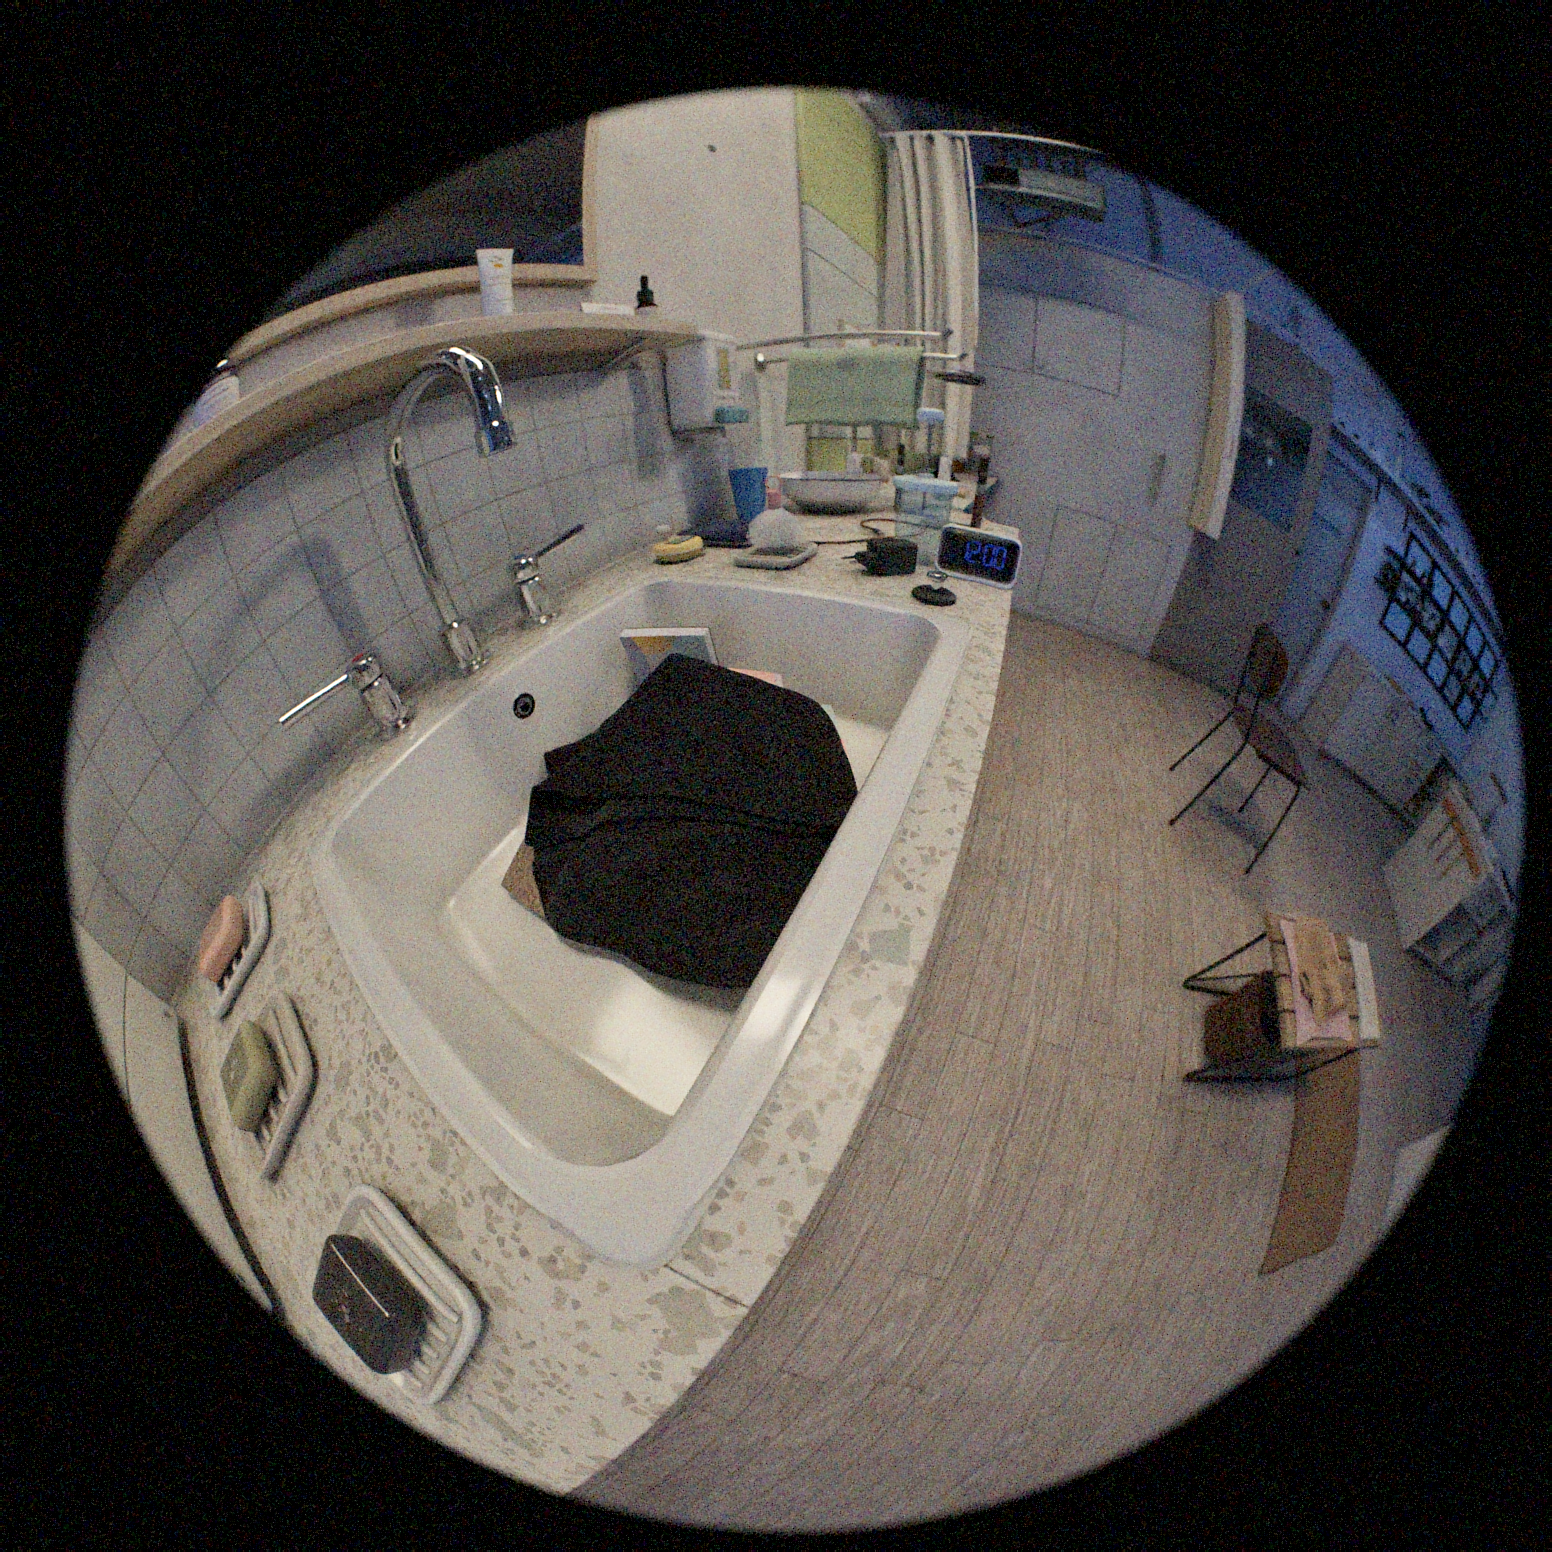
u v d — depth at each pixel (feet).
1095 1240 1.524
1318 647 4.390
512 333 0.524
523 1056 0.594
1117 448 4.358
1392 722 2.879
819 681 1.473
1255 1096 1.827
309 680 0.719
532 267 0.441
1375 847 3.214
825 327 1.991
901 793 0.684
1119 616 6.651
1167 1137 1.921
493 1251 0.238
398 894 0.843
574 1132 0.433
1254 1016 1.843
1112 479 4.851
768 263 1.222
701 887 0.871
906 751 0.749
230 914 0.381
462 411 0.736
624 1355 0.172
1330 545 2.864
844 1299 1.552
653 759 0.994
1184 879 3.511
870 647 1.293
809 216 0.975
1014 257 2.198
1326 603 3.693
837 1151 0.366
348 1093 0.323
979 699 0.882
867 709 1.461
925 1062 2.709
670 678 1.072
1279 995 1.472
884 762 0.732
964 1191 2.033
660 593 1.467
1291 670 5.412
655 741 1.014
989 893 3.620
